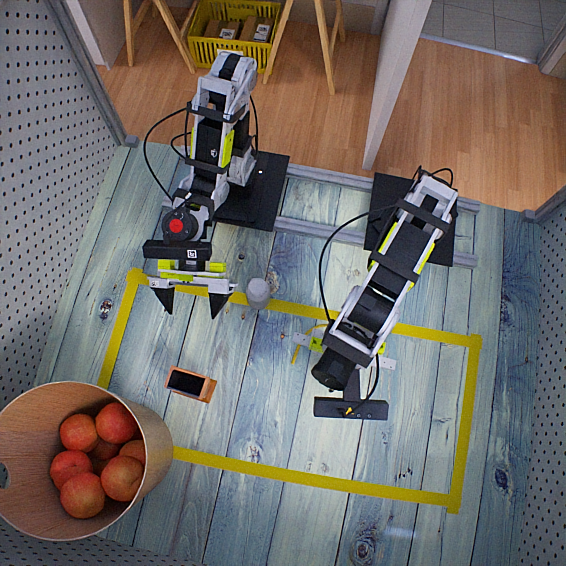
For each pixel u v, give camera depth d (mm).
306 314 1131
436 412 1056
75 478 778
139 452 860
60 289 1127
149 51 2310
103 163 1222
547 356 1049
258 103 2197
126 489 772
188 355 1097
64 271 1131
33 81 835
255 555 954
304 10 2298
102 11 2030
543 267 1156
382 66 1950
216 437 1037
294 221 1176
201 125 855
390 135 2145
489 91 2248
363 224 1208
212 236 1194
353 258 1178
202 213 918
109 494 774
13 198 863
